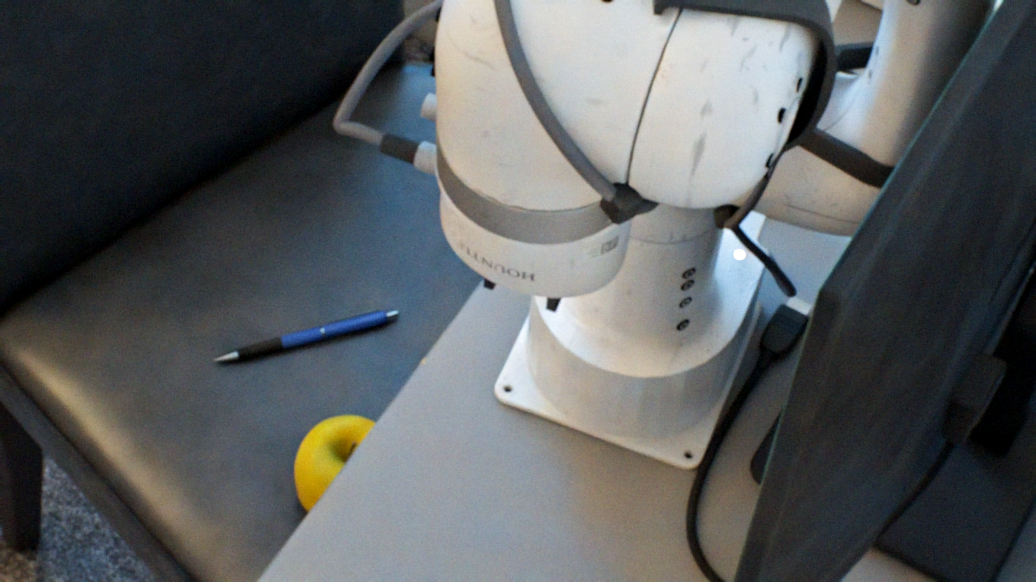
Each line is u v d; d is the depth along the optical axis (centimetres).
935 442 127.3
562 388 125.6
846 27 146.6
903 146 100.9
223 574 150.9
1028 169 94.5
